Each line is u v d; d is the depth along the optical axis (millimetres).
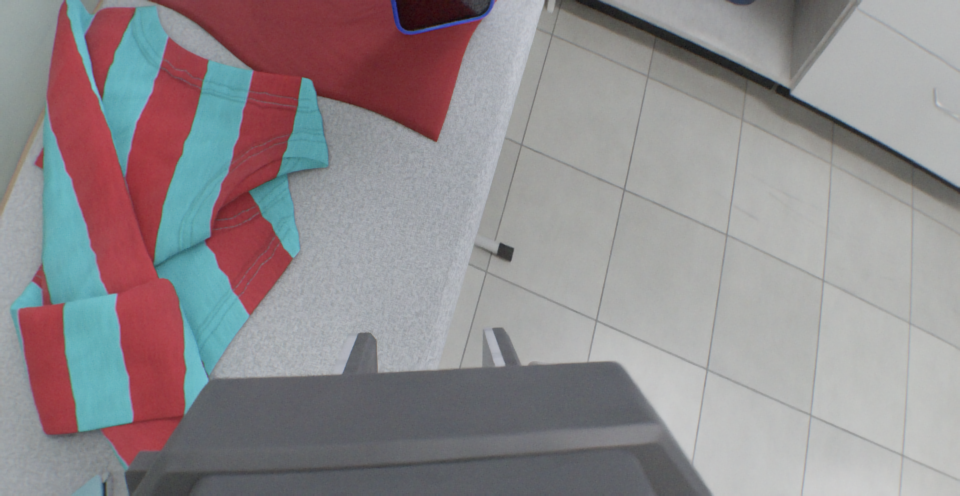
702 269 1339
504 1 420
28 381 314
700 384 1263
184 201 338
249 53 388
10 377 312
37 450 304
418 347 345
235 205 356
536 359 1243
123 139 350
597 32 1493
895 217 1437
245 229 352
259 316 341
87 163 336
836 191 1437
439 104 390
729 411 1252
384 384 101
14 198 344
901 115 1267
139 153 347
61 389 296
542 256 1309
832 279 1366
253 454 81
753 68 1383
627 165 1394
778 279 1351
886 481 1241
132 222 327
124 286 313
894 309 1362
